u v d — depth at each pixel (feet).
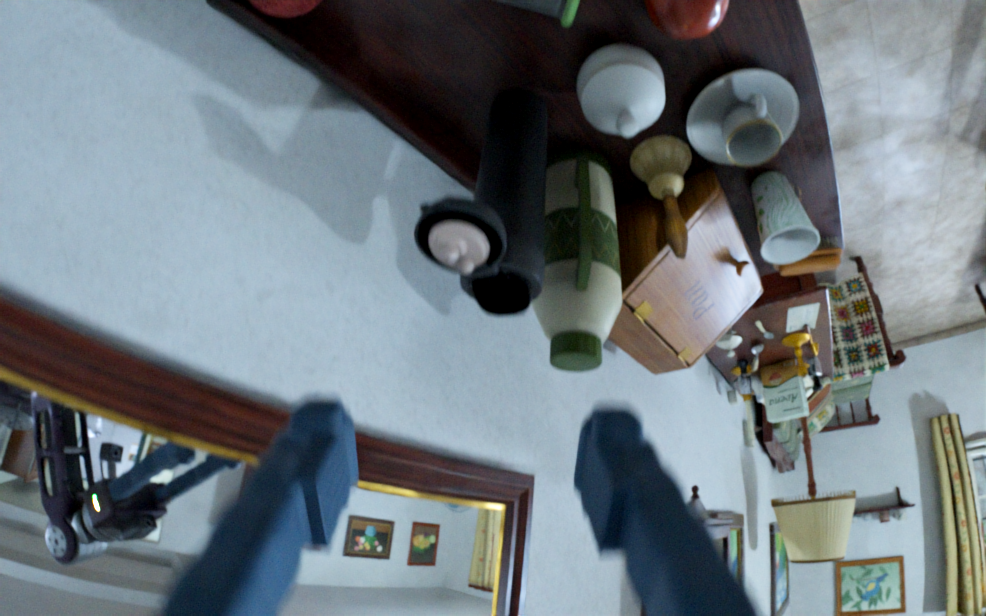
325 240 1.211
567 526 1.763
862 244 5.555
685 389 3.532
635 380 2.693
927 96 3.101
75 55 0.679
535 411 1.790
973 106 2.930
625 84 1.112
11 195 0.562
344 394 1.141
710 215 1.628
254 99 1.101
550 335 1.429
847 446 8.449
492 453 1.529
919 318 7.205
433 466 1.202
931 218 4.655
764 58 1.143
